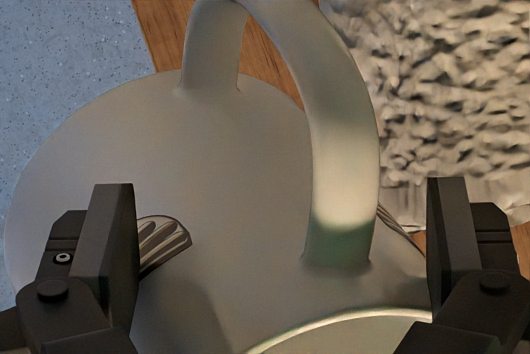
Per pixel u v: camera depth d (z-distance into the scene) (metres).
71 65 1.362
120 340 0.219
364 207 0.269
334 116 0.266
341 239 0.270
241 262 0.279
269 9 0.284
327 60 0.272
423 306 0.272
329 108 0.266
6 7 1.359
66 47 1.360
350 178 0.266
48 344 0.219
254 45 0.439
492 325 0.228
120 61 1.357
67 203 0.317
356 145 0.266
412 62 0.370
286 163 0.308
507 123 0.364
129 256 0.274
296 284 0.271
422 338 0.217
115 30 1.353
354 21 0.378
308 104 0.268
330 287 0.270
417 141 0.372
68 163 0.325
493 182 0.366
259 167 0.305
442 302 0.248
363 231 0.272
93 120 0.329
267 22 0.282
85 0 1.351
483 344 0.215
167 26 0.441
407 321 0.331
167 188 0.302
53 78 1.366
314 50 0.273
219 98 0.328
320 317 0.263
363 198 0.269
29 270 0.325
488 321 0.229
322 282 0.272
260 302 0.269
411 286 0.278
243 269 0.277
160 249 0.289
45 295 0.238
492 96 0.363
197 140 0.313
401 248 0.294
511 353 0.229
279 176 0.303
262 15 0.284
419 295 0.276
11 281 0.345
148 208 0.300
